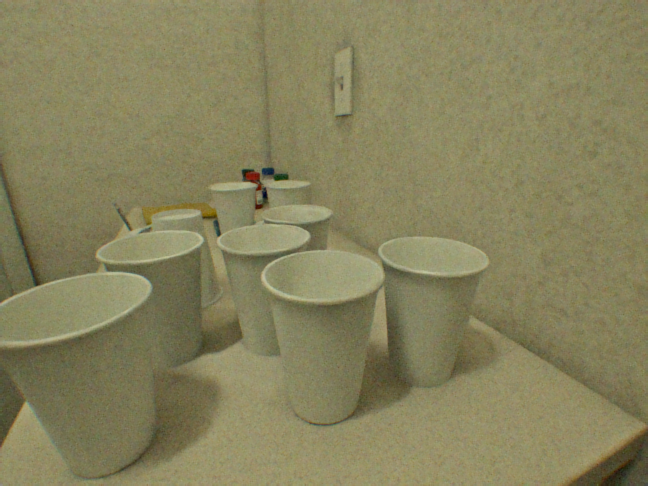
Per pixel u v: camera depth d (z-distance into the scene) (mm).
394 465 223
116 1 918
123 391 202
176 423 256
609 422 252
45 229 1013
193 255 298
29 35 867
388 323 297
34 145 942
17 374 174
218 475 216
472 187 381
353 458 228
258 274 293
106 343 184
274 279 259
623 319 257
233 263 297
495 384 294
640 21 222
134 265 262
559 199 292
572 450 230
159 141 1067
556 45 276
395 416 262
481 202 372
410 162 479
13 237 958
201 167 1141
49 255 1038
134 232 518
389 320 292
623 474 269
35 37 873
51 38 887
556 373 305
